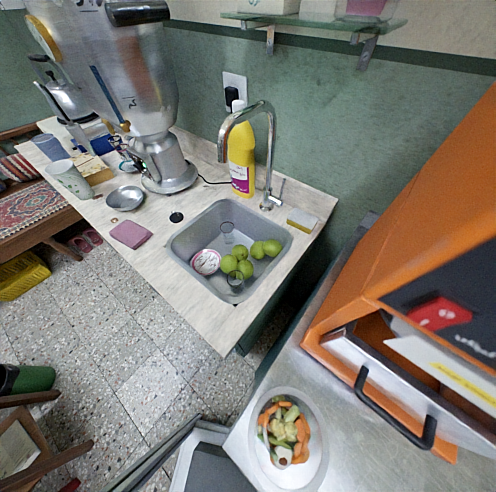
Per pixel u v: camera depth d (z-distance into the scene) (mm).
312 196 523
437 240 100
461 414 181
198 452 709
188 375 1054
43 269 1342
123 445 897
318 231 547
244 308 421
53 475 843
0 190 1283
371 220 464
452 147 186
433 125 299
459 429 185
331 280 405
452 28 234
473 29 226
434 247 100
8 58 1164
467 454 257
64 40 318
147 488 821
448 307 108
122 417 954
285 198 597
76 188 582
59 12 294
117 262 1473
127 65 355
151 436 914
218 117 574
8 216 1171
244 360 1098
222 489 658
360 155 395
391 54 279
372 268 186
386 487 241
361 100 335
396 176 379
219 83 493
